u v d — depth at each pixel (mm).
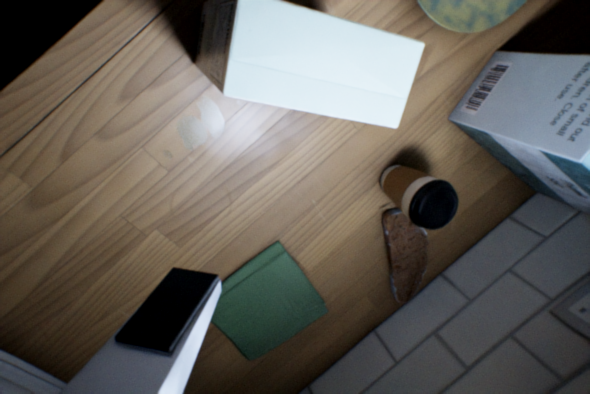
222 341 601
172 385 101
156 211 488
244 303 580
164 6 404
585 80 422
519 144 458
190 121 457
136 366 99
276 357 648
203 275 129
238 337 595
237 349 616
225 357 616
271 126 489
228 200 511
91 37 396
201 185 492
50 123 416
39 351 516
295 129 500
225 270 552
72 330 519
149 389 94
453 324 610
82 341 529
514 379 512
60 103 413
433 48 513
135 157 455
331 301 637
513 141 461
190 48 427
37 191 438
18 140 415
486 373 536
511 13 501
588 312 504
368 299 659
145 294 530
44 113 410
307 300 612
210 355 605
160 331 107
